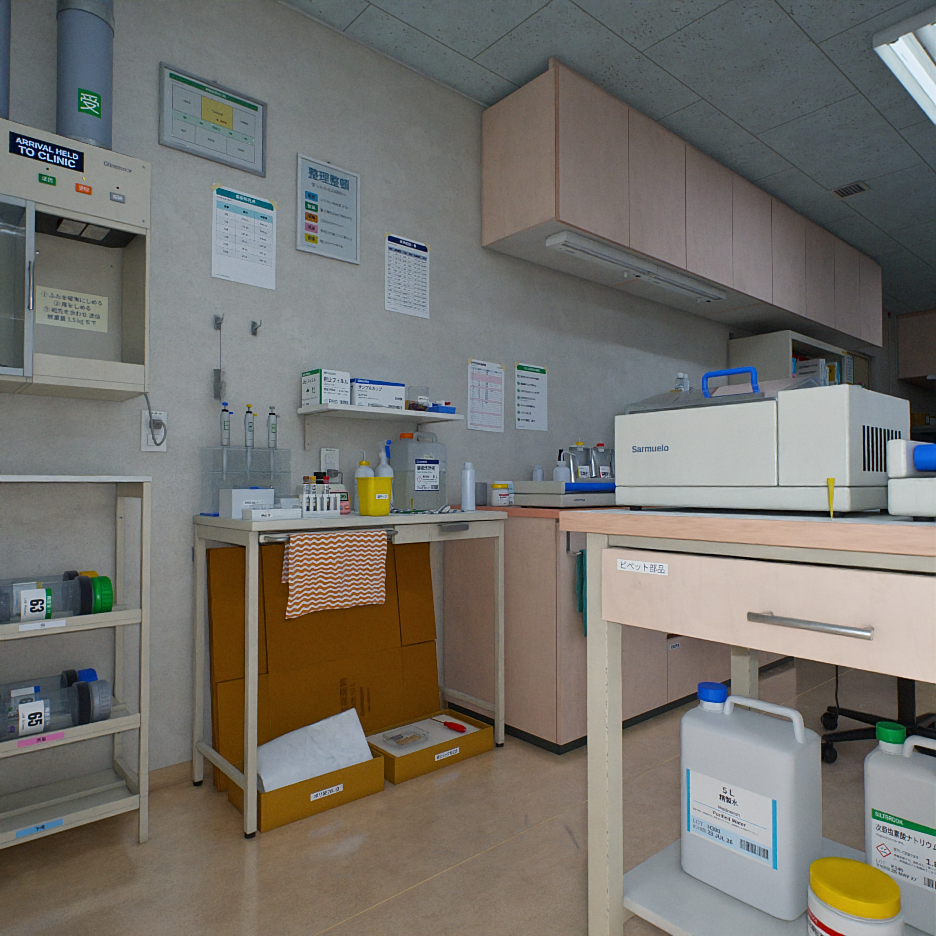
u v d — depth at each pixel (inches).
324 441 90.75
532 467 117.90
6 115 62.07
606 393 132.44
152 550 75.98
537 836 65.74
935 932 36.79
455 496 106.00
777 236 145.69
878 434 35.48
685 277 126.25
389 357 98.08
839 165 133.15
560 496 86.34
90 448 72.01
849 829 67.03
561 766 82.06
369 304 95.94
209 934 51.46
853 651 29.01
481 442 109.92
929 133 121.03
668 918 38.50
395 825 67.89
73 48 65.16
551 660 86.59
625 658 94.60
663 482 40.49
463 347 107.69
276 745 72.52
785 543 30.83
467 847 63.76
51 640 69.31
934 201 150.15
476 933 51.55
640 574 37.35
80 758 70.86
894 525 27.49
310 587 66.47
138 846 63.98
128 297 71.67
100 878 58.79
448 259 105.92
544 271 120.93
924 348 243.69
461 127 108.25
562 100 98.53
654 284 131.66
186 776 77.93
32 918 53.37
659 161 115.38
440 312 104.64
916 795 37.56
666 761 83.48
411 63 100.79
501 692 88.27
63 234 69.29
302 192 88.96
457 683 100.93
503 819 69.09
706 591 34.30
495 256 112.81
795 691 111.68
